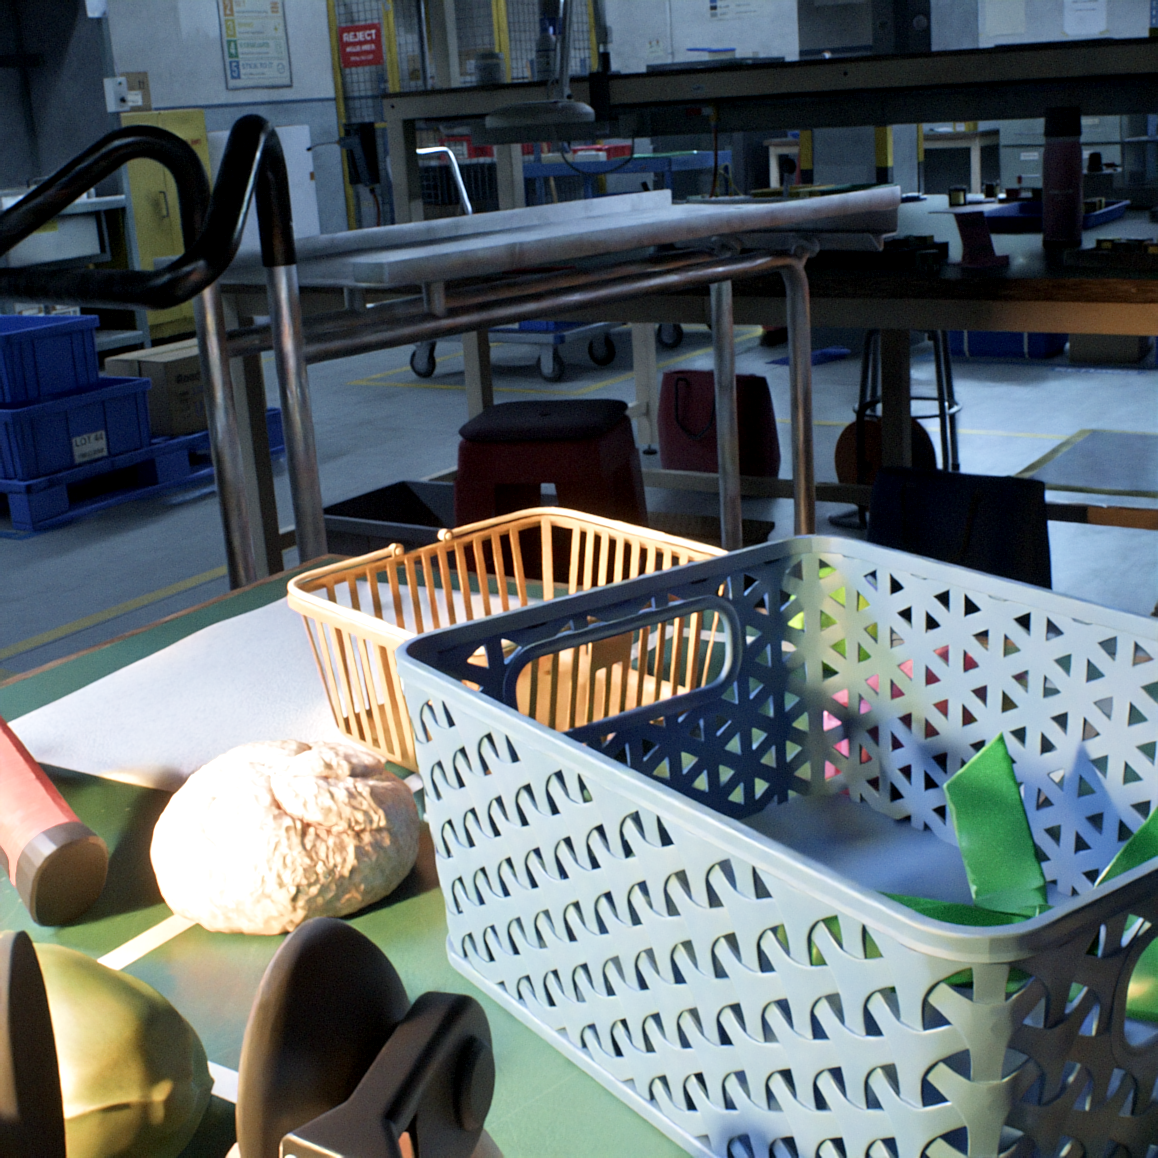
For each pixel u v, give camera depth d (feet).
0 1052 0.641
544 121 9.682
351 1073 0.654
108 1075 1.373
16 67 24.211
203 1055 1.462
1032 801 1.856
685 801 1.317
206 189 4.459
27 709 2.741
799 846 2.002
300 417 4.370
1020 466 14.368
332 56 30.833
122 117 24.629
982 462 14.612
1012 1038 1.114
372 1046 0.667
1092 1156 1.210
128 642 3.070
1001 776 1.704
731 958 1.315
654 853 1.372
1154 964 1.539
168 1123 1.389
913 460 12.412
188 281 3.626
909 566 1.959
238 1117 0.634
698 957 1.361
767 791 2.109
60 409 14.665
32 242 23.247
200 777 2.001
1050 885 1.858
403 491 12.518
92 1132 1.361
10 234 4.413
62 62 24.283
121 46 26.604
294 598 2.339
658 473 12.626
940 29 10.011
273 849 1.880
